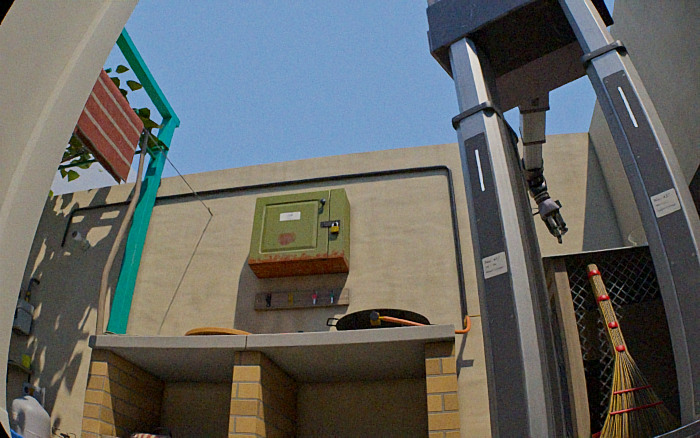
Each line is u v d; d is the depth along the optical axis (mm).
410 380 2270
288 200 2724
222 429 2278
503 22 939
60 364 2602
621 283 1613
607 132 2499
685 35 1407
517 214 739
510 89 1187
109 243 3019
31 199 266
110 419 1923
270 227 2650
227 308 2630
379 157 2995
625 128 648
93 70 335
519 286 671
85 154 3202
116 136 1991
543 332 656
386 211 2785
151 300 2737
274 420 1962
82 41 335
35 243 3162
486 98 882
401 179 2883
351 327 2222
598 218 2532
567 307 1363
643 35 1801
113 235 3048
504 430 585
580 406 1208
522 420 577
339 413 2241
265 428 1850
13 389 2544
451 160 2895
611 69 703
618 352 1159
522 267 688
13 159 269
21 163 270
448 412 1674
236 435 1746
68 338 2690
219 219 2957
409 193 2822
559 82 1158
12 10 250
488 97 890
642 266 1507
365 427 2186
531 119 1501
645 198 593
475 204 770
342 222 2589
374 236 2713
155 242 2953
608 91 690
